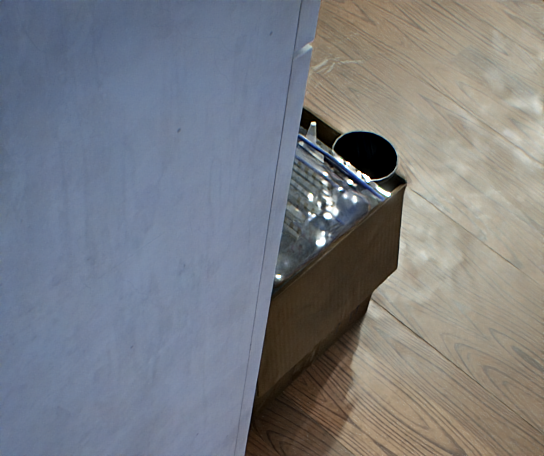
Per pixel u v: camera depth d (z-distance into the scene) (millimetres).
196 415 755
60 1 353
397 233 1097
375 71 1497
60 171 419
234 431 860
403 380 1212
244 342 733
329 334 1182
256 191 581
